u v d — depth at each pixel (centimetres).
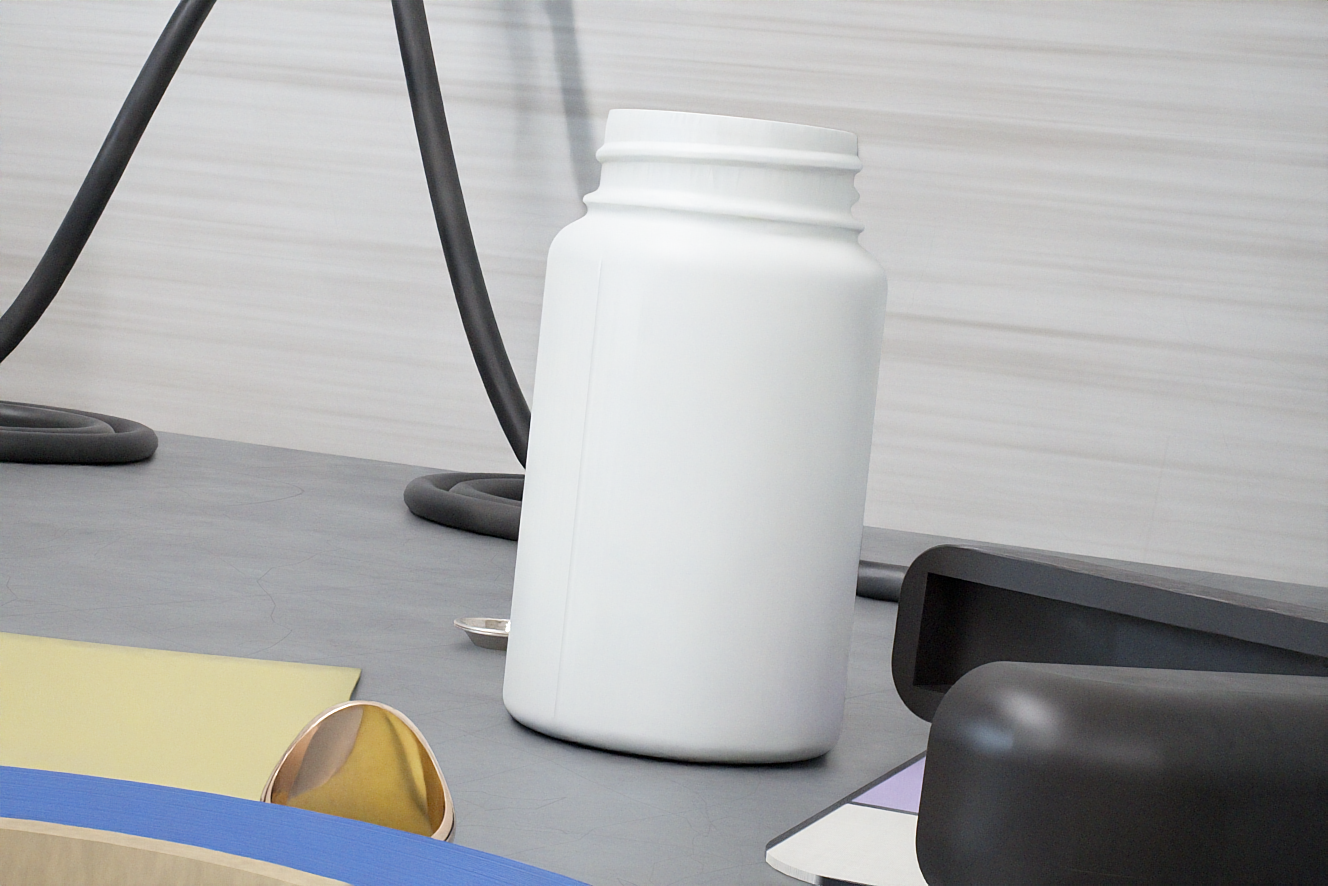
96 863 18.0
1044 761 26.8
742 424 37.1
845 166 38.3
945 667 39.5
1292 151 72.2
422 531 62.2
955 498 74.8
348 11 80.4
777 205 37.7
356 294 80.2
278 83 81.1
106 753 33.3
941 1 75.1
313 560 55.0
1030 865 26.8
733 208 37.4
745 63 76.8
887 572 58.1
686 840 32.6
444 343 79.4
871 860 32.0
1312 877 27.6
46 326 83.3
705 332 37.0
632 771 36.5
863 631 53.0
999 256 74.5
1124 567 70.9
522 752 37.0
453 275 64.7
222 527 58.9
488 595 52.5
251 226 81.3
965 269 74.8
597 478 37.5
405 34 65.4
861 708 43.7
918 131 75.3
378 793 29.7
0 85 83.9
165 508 61.4
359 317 80.2
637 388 37.3
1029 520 74.2
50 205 83.3
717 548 37.1
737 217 37.4
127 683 38.2
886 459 75.4
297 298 80.8
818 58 76.1
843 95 75.9
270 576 51.9
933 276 75.1
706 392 37.0
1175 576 69.9
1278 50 72.4
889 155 75.5
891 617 55.6
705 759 37.3
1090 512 73.7
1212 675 28.9
